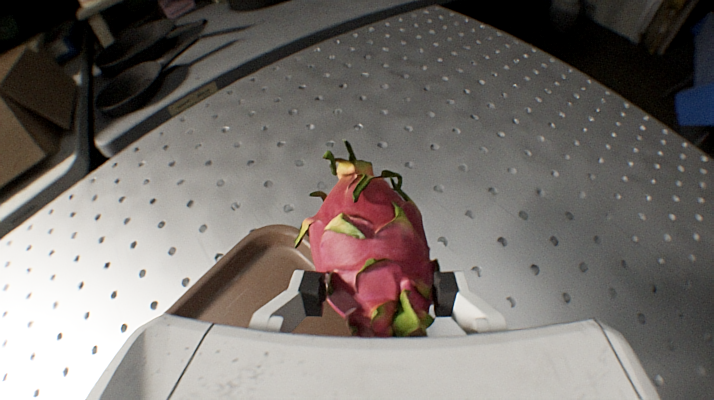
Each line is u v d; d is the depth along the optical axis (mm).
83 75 663
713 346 209
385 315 133
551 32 2350
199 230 335
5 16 2566
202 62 572
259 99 482
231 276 294
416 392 78
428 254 169
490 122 431
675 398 189
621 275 276
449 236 322
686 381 195
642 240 300
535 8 2453
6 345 234
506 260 301
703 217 312
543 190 354
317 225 172
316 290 132
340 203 170
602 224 319
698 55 1030
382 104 458
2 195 372
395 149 400
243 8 741
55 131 446
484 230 324
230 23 704
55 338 242
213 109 476
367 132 421
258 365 86
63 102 461
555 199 345
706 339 221
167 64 529
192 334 95
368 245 149
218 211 350
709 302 239
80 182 393
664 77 1998
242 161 398
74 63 723
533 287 281
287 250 314
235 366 85
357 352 92
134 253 315
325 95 477
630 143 408
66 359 229
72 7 3167
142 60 584
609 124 437
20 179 395
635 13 2264
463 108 451
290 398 76
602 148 400
